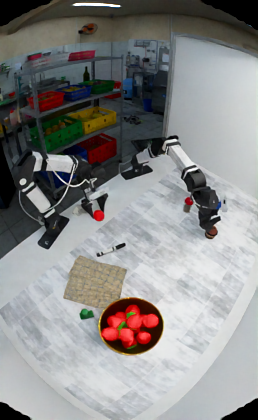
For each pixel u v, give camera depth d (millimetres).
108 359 575
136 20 2935
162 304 731
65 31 2805
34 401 254
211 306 713
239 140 1037
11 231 1818
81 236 945
